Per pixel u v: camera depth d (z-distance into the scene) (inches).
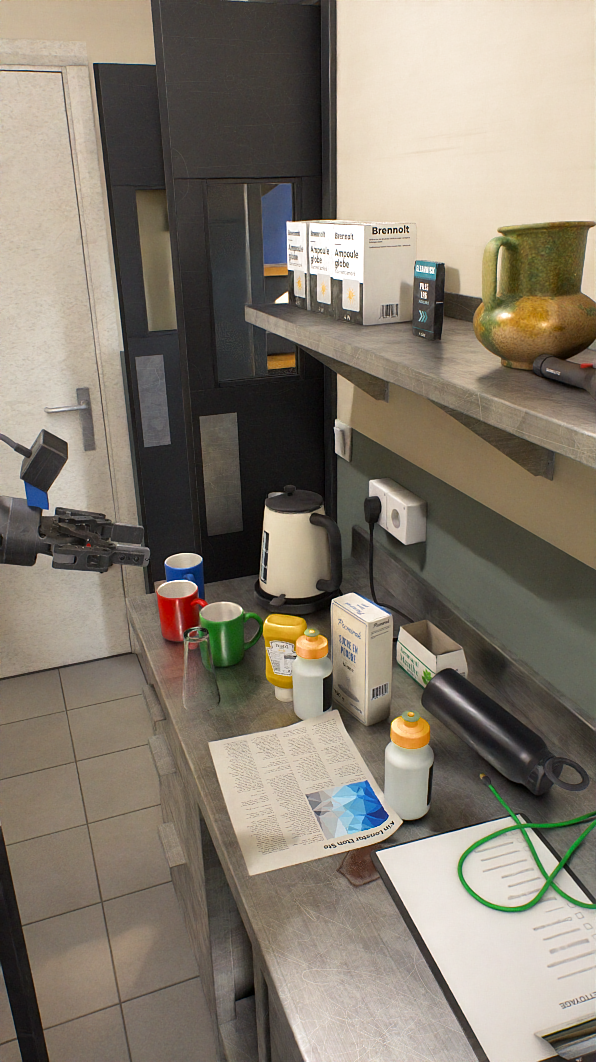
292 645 51.42
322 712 50.56
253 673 56.52
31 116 96.89
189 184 65.76
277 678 52.63
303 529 62.58
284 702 53.19
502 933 36.10
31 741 107.51
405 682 55.05
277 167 67.71
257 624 62.99
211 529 77.51
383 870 39.63
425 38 51.04
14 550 34.22
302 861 40.45
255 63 64.29
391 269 49.83
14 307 103.68
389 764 41.85
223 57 63.34
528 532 48.82
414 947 35.77
